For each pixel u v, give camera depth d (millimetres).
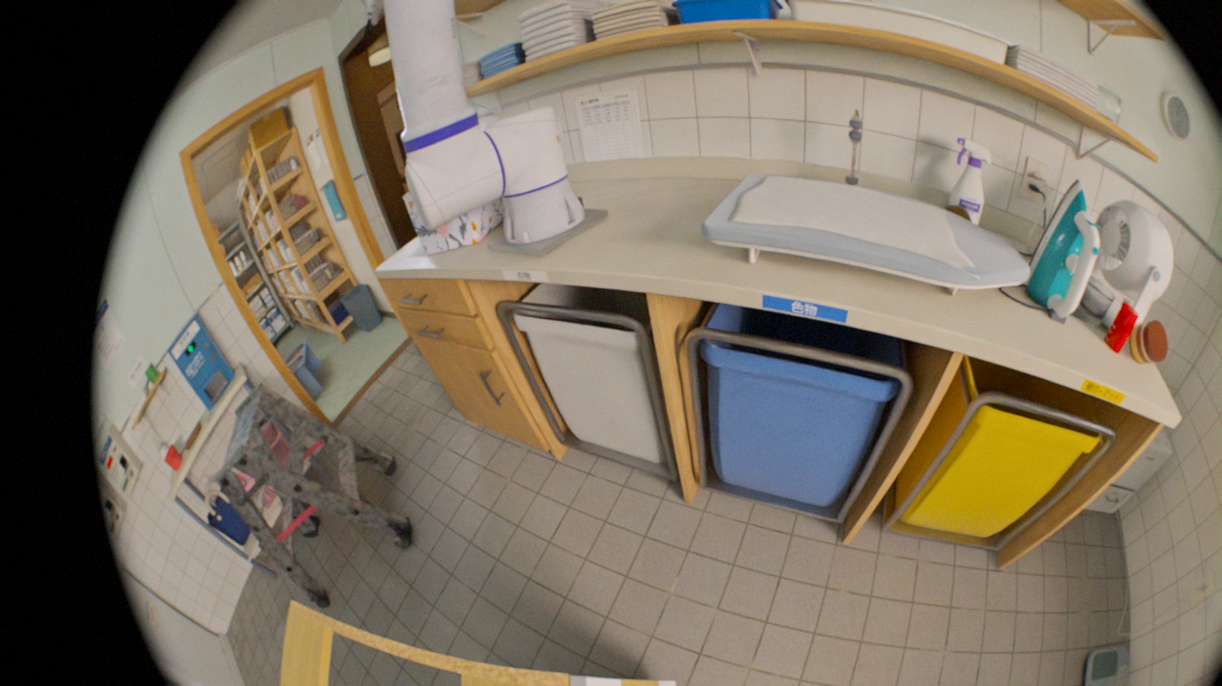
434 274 805
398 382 1849
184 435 541
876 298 521
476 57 815
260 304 2381
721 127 872
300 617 256
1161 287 293
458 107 450
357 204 1418
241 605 717
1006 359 441
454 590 1038
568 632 961
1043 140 493
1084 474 540
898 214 577
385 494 1314
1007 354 435
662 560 1120
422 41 304
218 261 640
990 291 534
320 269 2007
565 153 1069
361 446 1211
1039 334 447
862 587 985
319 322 2509
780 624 946
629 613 1004
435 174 498
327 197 1586
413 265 841
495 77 667
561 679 266
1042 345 429
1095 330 449
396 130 3173
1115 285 415
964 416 616
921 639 828
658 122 912
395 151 3453
